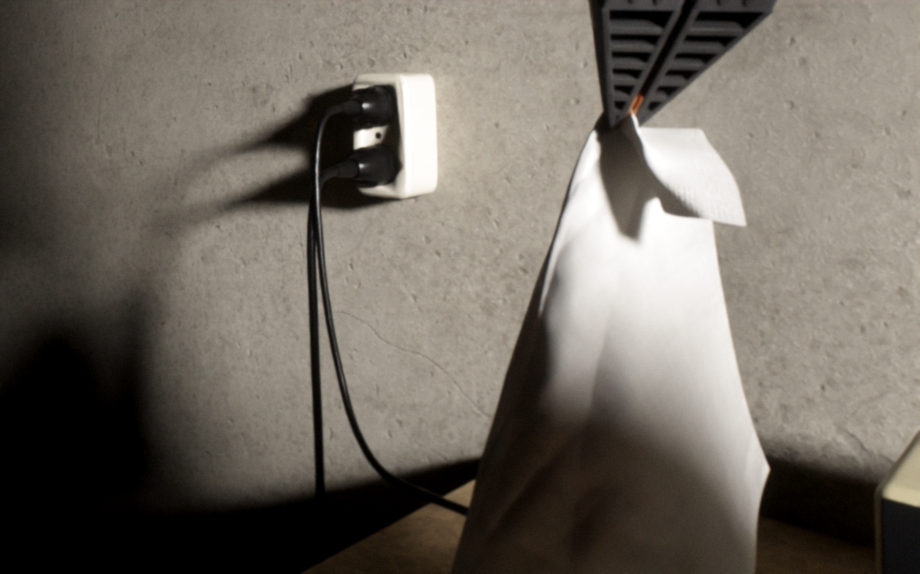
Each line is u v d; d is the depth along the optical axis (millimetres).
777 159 662
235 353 1079
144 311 1205
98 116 1278
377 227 927
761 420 670
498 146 827
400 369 906
